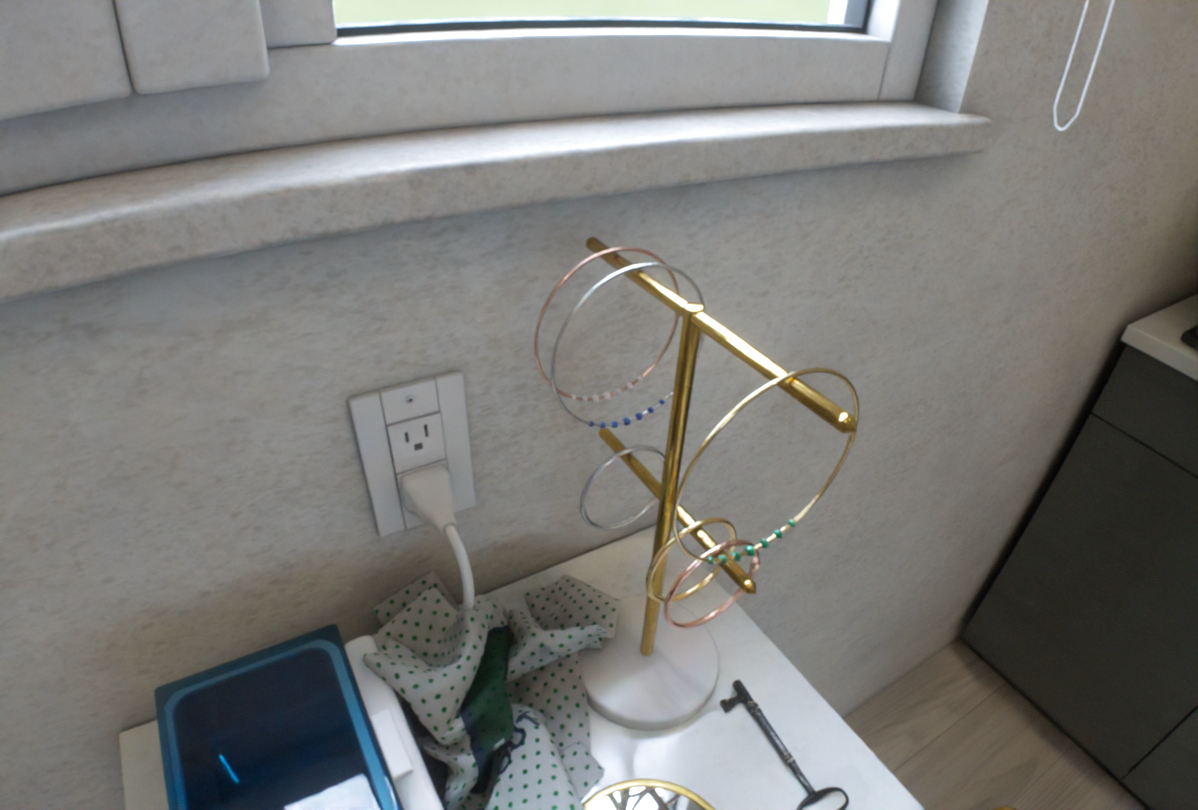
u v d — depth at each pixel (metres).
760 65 0.465
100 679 0.400
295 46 0.319
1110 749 1.220
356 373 0.385
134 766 0.409
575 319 0.447
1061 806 1.252
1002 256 0.700
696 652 0.498
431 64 0.355
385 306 0.372
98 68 0.260
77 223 0.256
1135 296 1.000
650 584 0.385
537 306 0.425
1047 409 1.040
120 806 0.468
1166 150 0.791
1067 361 0.976
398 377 0.401
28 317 0.278
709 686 0.477
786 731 0.466
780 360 0.591
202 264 0.309
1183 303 1.096
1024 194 0.657
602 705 0.462
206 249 0.289
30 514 0.324
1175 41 0.664
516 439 0.478
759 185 0.467
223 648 0.441
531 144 0.361
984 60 0.516
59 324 0.287
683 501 0.633
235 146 0.327
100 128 0.289
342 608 0.480
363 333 0.374
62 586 0.354
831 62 0.495
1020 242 0.705
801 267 0.538
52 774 0.417
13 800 0.408
